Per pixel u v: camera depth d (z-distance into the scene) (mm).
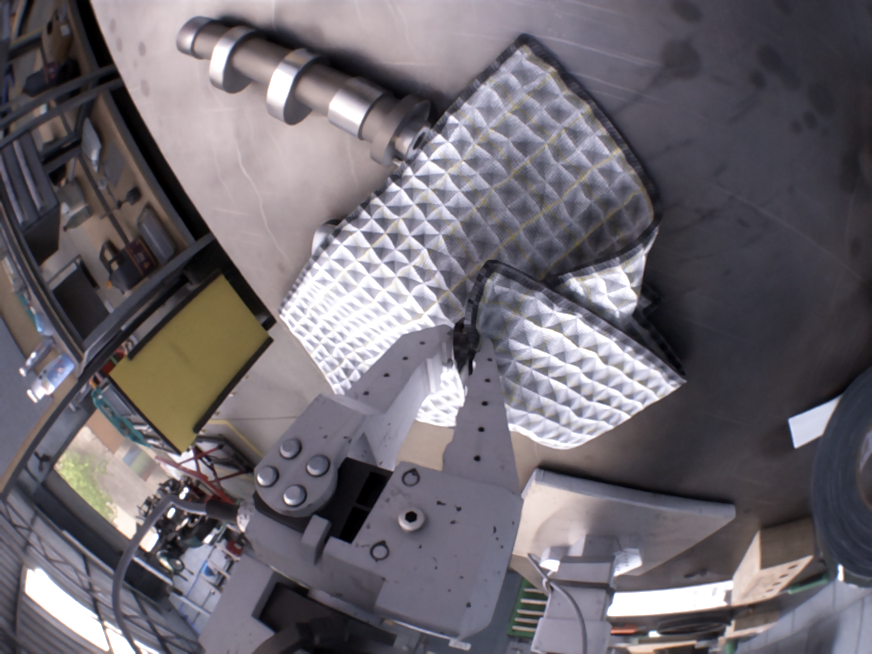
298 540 81
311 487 84
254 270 221
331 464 89
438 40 109
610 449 217
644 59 89
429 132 131
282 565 77
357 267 162
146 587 5066
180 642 3814
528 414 154
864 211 72
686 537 240
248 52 109
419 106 113
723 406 165
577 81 104
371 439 106
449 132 129
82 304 1381
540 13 92
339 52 121
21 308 982
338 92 111
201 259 1725
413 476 89
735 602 269
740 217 108
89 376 1295
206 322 1408
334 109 114
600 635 183
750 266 118
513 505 84
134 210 1378
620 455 218
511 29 99
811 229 94
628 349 140
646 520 237
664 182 115
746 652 816
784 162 86
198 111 155
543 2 89
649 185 114
